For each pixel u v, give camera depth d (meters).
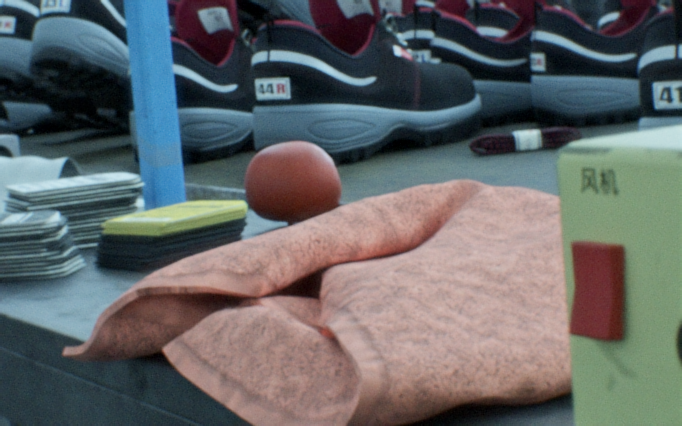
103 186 1.127
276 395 0.638
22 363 0.890
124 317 0.733
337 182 1.136
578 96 1.691
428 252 0.698
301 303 0.732
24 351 0.885
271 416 0.632
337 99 1.522
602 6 2.367
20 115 2.253
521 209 0.772
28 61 1.983
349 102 1.535
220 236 1.036
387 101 1.581
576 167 0.473
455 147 1.610
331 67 1.518
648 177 0.449
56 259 1.012
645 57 1.117
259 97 1.527
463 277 0.666
